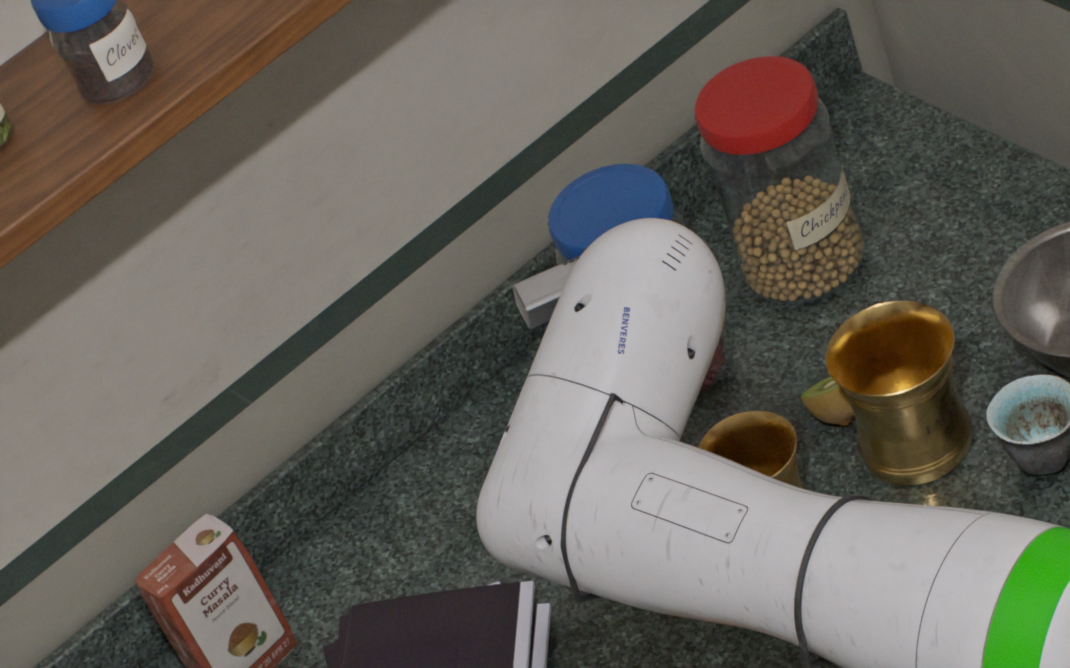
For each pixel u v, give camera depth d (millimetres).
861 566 1553
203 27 1961
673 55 2444
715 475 1636
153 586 2182
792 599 1584
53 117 1939
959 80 2554
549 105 2373
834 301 2394
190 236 2185
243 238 2220
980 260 2377
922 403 2162
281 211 2233
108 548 2269
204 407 2270
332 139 2235
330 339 2327
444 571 2310
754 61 2332
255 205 2214
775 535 1595
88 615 2287
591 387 1684
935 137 2499
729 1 2459
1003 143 2468
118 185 2119
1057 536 1520
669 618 2204
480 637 2188
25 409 2154
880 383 2253
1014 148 2460
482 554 2310
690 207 2522
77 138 1914
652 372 1690
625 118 2439
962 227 2411
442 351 2398
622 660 2189
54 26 1882
